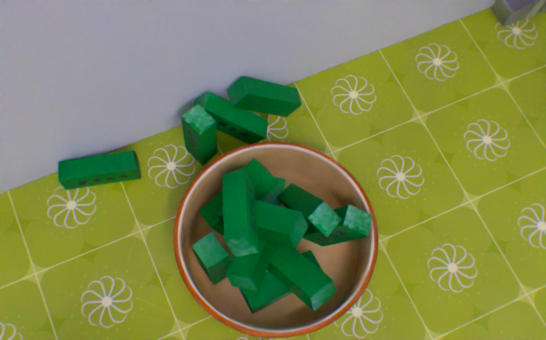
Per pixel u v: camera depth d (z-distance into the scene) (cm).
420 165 80.6
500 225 77.9
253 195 68.4
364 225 67.2
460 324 73.2
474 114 83.6
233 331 72.0
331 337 72.2
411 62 86.2
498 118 83.5
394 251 76.2
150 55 63.8
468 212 78.4
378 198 78.7
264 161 75.0
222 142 80.7
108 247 75.1
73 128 70.4
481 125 83.0
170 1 57.2
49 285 73.2
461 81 85.4
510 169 80.8
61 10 52.0
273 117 82.3
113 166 75.4
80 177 74.8
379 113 83.1
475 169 80.6
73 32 55.3
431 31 88.2
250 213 64.6
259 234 67.2
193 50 66.4
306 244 75.3
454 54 87.0
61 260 74.3
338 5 71.0
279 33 71.0
